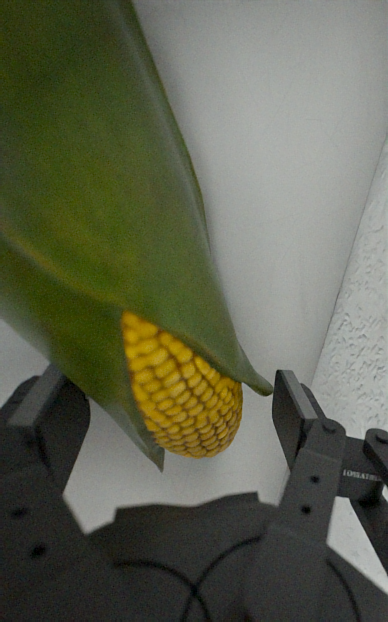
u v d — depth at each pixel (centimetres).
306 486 7.0
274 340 17.5
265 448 21.0
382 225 17.1
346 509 19.7
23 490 5.4
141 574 5.3
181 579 5.4
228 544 6.1
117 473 14.8
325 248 17.0
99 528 5.9
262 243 14.5
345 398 19.4
